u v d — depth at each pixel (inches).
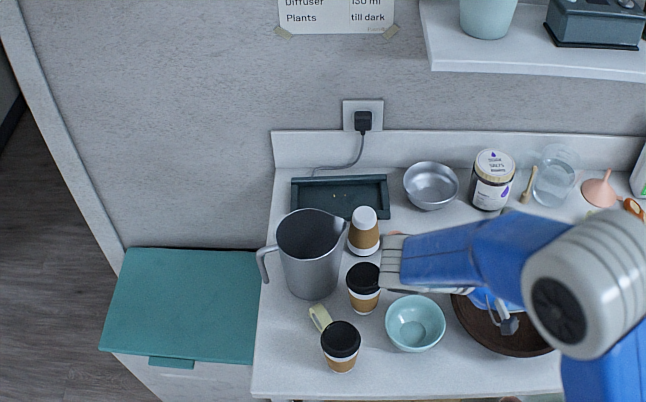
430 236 24.67
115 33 40.08
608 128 46.18
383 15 38.91
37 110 45.39
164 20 39.35
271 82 43.91
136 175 52.52
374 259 44.17
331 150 48.92
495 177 43.59
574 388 17.30
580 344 15.67
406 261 26.70
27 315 81.29
